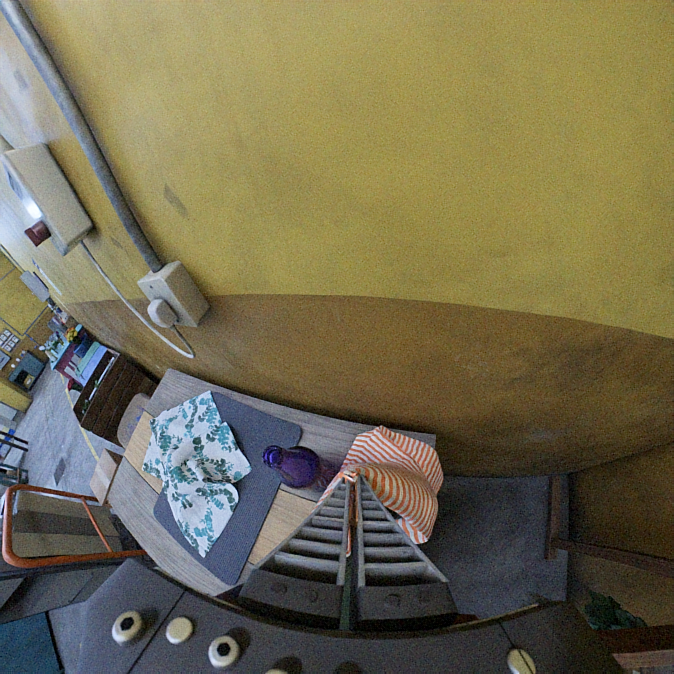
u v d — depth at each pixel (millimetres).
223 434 422
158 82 58
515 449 409
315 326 238
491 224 105
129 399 946
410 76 55
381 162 100
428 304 172
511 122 55
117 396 865
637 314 80
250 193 134
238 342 324
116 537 541
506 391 231
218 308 266
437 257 138
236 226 161
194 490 317
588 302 104
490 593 418
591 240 74
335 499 96
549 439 323
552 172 62
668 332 66
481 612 366
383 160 99
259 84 69
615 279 78
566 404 212
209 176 125
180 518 291
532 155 62
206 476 310
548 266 105
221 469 370
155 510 313
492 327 166
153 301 221
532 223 91
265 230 158
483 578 484
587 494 455
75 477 1008
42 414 1726
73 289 516
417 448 355
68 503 433
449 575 552
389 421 411
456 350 204
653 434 180
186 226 169
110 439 772
